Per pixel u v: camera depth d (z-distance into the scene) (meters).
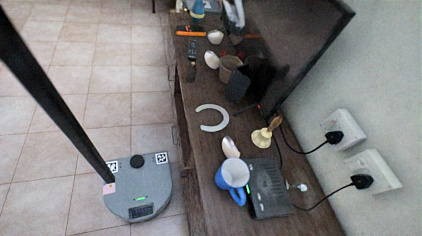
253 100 0.901
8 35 0.302
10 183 1.025
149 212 0.963
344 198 0.639
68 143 1.195
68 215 0.989
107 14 2.007
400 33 0.468
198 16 1.139
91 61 1.605
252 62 0.817
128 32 1.899
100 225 0.988
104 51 1.696
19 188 1.020
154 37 1.923
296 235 0.604
